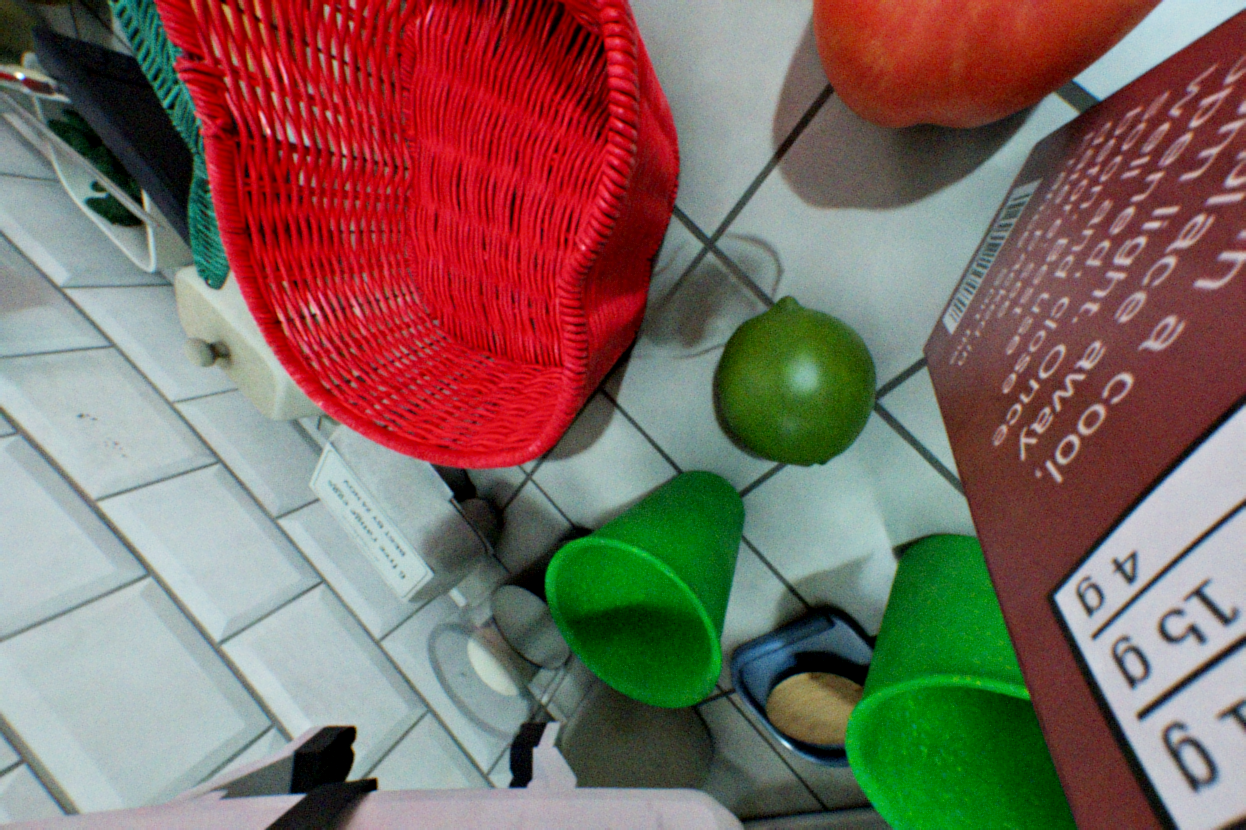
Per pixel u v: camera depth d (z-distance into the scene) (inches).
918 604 6.66
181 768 11.96
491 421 9.67
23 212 18.24
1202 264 2.02
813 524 9.59
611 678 8.12
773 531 10.11
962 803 6.41
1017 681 4.91
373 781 4.87
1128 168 3.12
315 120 9.53
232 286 14.42
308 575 15.75
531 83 8.87
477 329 11.99
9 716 11.35
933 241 6.99
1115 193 3.12
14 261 17.05
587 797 4.42
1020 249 4.58
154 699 12.37
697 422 10.06
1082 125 4.58
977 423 3.65
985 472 3.12
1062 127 5.26
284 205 9.96
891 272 7.37
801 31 6.89
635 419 10.84
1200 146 2.48
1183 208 2.33
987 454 3.21
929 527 8.50
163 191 11.10
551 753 5.64
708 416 9.87
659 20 7.71
